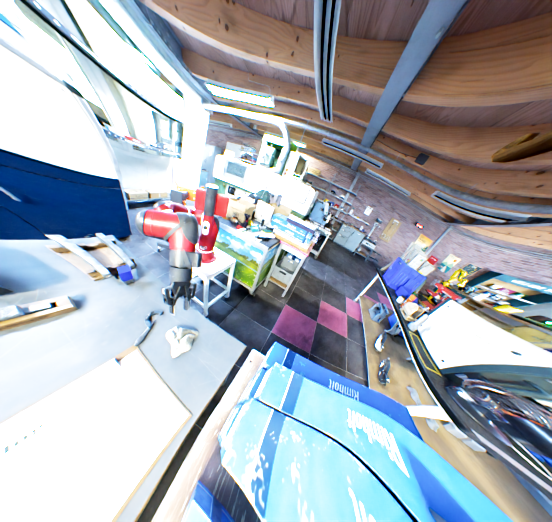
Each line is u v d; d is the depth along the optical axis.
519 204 1.785
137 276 0.590
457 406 0.633
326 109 1.704
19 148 0.961
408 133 1.551
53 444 0.253
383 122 1.478
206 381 0.399
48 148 1.003
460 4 0.807
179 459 0.607
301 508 0.144
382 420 0.234
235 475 0.141
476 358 0.703
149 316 0.473
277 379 0.255
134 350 0.371
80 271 0.489
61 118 0.999
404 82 1.051
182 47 2.087
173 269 0.408
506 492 0.928
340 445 0.199
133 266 0.573
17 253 0.483
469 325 0.785
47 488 0.236
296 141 3.955
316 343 1.580
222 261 1.237
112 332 0.382
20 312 0.346
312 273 2.887
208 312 1.421
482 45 1.004
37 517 0.227
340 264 3.867
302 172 3.369
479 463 0.967
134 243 1.717
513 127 1.353
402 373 1.334
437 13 0.829
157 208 0.632
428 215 3.960
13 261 0.460
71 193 1.132
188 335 0.470
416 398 1.095
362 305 2.256
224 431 0.266
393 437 0.219
